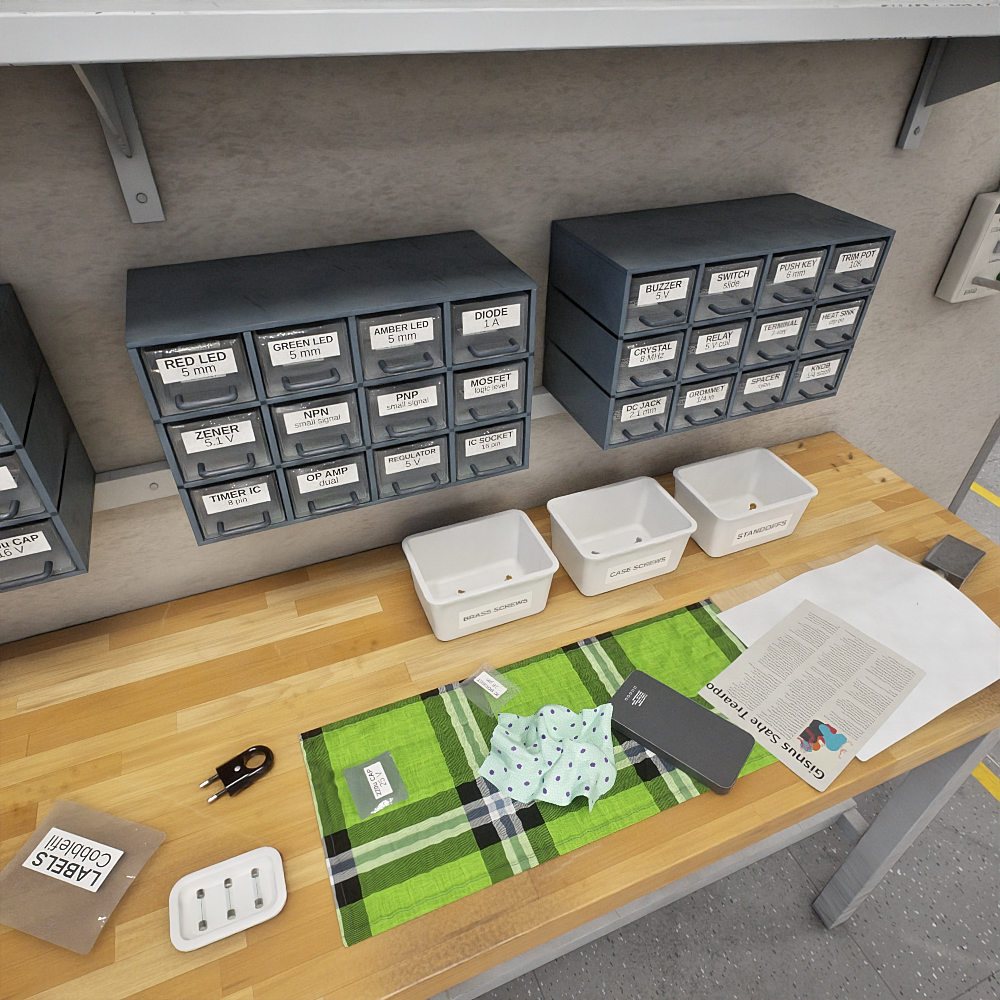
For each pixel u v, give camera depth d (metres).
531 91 0.653
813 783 0.661
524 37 0.386
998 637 0.793
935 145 0.883
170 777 0.659
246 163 0.597
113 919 0.562
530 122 0.670
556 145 0.693
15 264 0.575
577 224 0.725
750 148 0.781
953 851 1.501
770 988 1.297
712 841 0.618
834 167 0.842
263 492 0.612
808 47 0.736
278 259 0.631
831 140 0.817
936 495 1.440
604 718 0.677
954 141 0.891
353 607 0.832
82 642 0.785
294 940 0.552
